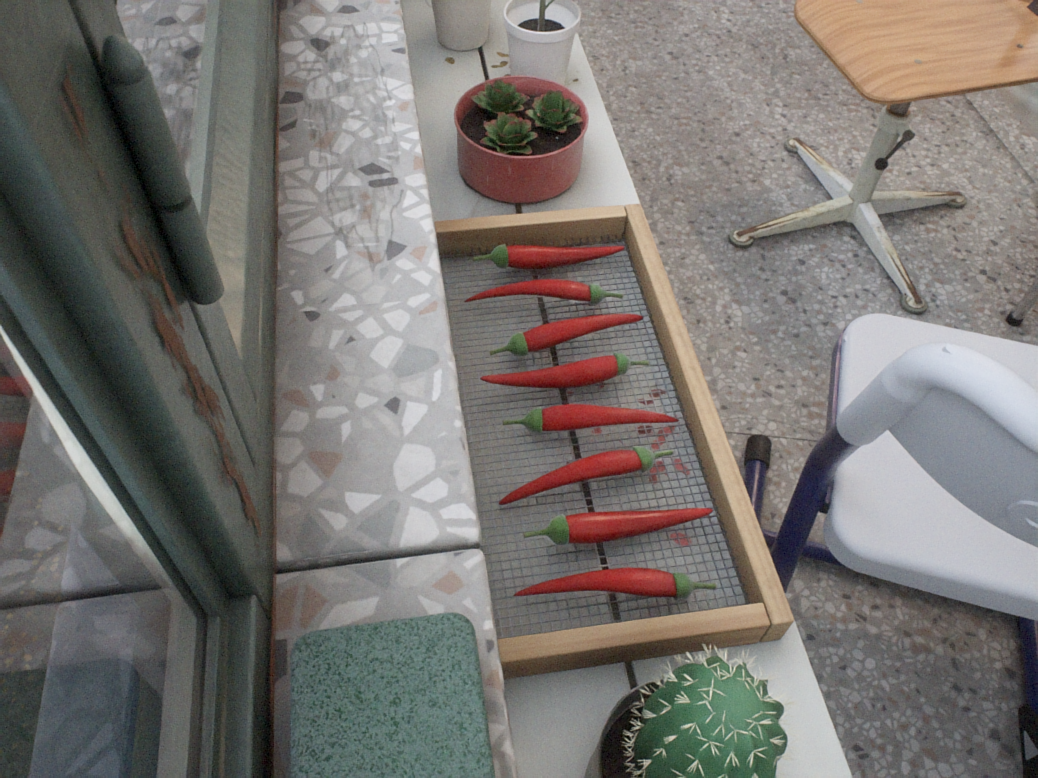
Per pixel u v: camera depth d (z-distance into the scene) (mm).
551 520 533
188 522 250
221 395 270
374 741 261
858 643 1337
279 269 425
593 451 600
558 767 474
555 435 607
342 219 448
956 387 684
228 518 261
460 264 708
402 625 283
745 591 531
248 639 281
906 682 1301
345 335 400
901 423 821
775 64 2295
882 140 1736
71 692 300
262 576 304
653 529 545
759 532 530
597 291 658
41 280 166
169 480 232
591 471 558
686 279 1808
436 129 817
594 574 513
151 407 206
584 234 713
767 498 1491
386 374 386
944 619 1362
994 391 661
